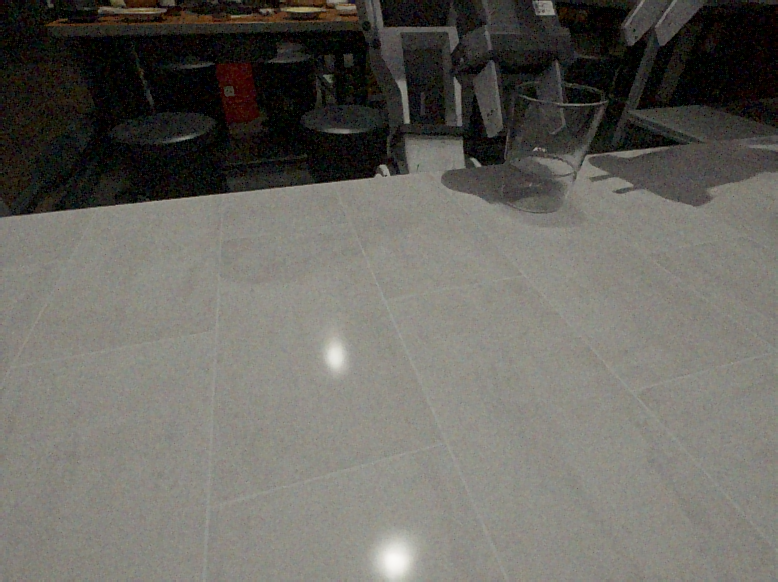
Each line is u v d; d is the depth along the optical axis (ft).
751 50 10.100
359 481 0.600
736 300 0.942
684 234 1.173
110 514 0.559
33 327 0.836
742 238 1.161
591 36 21.939
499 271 1.016
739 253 1.099
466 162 2.300
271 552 0.526
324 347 0.806
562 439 0.658
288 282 0.967
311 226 1.173
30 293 0.920
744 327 0.872
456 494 0.587
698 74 9.696
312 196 1.322
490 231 1.168
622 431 0.671
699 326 0.872
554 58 1.248
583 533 0.550
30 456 0.621
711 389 0.742
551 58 1.245
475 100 6.858
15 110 9.807
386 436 0.657
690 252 1.099
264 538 0.539
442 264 1.036
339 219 1.208
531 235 1.154
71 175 6.959
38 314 0.867
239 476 0.603
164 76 7.192
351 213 1.238
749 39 10.070
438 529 0.551
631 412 0.700
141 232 1.132
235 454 0.629
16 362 0.764
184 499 0.576
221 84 8.818
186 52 9.228
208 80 7.514
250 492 0.585
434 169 2.237
